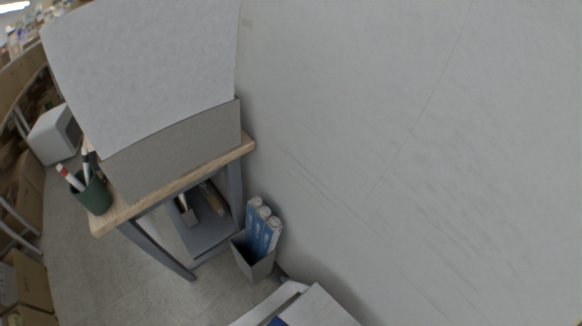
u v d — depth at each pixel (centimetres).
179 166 39.9
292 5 24.6
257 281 92.5
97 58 15.5
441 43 14.1
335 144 32.7
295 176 46.6
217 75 32.2
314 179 41.6
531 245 11.8
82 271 73.9
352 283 49.5
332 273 55.7
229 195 69.1
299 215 54.0
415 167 23.3
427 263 27.3
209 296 86.9
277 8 26.8
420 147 21.6
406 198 26.4
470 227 19.3
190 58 26.1
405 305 35.8
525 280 12.4
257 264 66.6
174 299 81.9
